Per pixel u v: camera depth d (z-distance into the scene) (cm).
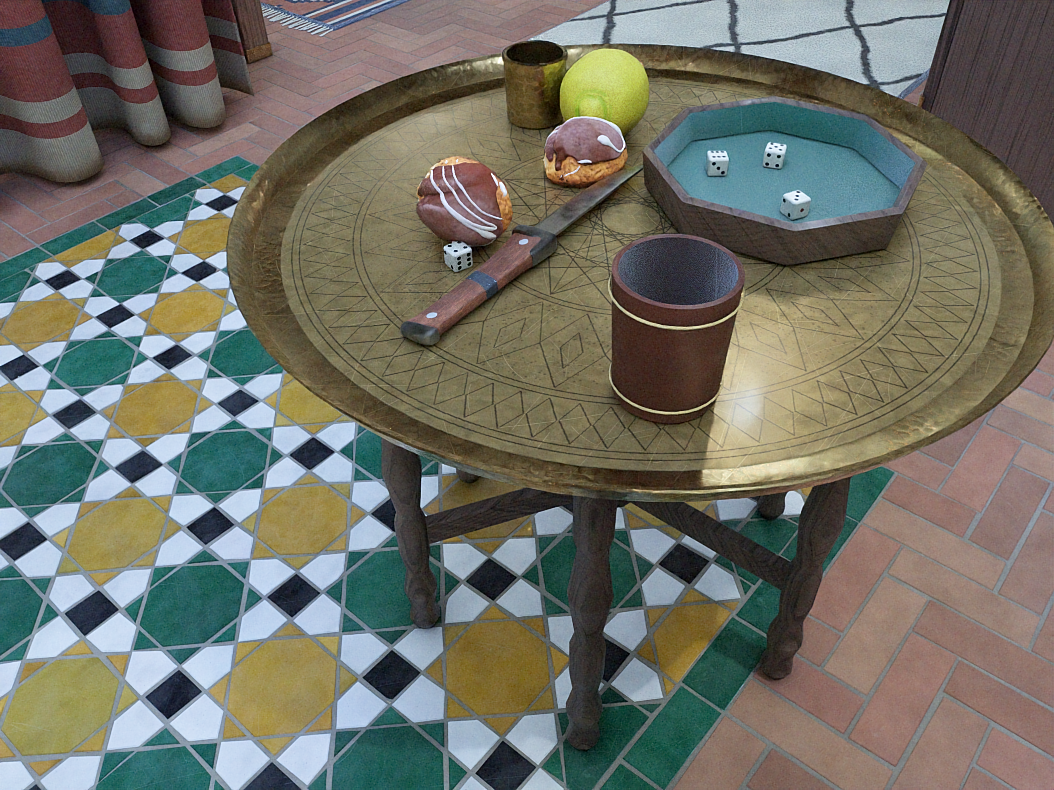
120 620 94.1
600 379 55.5
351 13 224.0
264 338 56.0
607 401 54.0
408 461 75.8
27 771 82.3
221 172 165.6
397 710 86.3
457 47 208.3
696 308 46.1
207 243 147.8
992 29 130.3
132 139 176.1
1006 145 137.5
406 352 57.7
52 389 121.6
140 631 93.1
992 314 59.7
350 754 83.0
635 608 94.4
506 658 90.1
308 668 89.6
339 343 58.5
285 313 61.0
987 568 97.4
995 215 68.8
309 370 56.4
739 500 105.0
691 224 65.6
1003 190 69.6
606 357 57.0
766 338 58.2
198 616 94.3
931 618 92.8
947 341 57.7
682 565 98.3
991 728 84.1
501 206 63.9
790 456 50.4
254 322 57.3
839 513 70.6
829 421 52.4
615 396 53.7
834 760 81.9
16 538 102.4
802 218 67.5
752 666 89.0
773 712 85.5
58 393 120.8
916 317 59.6
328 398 51.7
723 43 206.1
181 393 120.4
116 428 115.8
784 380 55.1
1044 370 121.4
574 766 81.8
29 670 89.9
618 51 76.3
